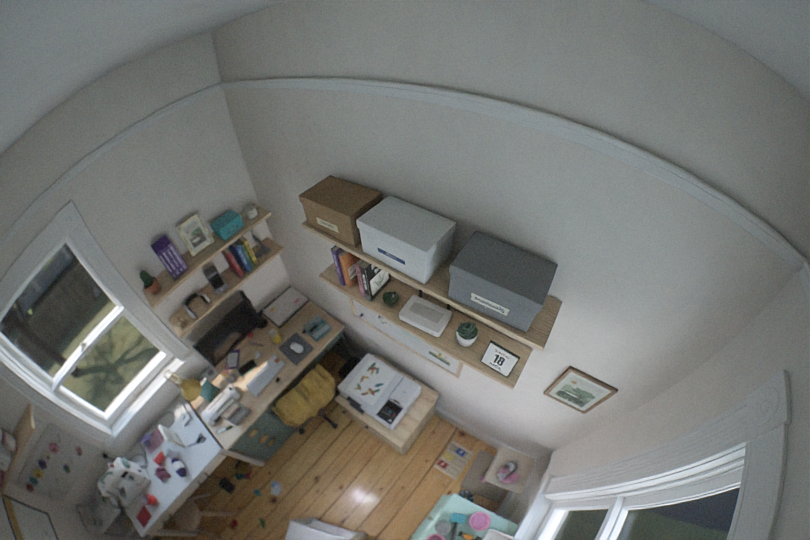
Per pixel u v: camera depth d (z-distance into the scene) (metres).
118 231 1.037
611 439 1.033
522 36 0.484
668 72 0.351
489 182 0.792
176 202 1.299
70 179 0.689
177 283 1.303
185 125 1.145
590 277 0.778
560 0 0.382
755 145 0.293
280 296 2.193
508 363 1.019
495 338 1.170
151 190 1.135
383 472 2.082
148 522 0.963
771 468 0.178
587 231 0.701
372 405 1.769
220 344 1.753
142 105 0.882
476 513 1.312
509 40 0.505
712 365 0.597
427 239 0.875
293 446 2.187
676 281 0.601
